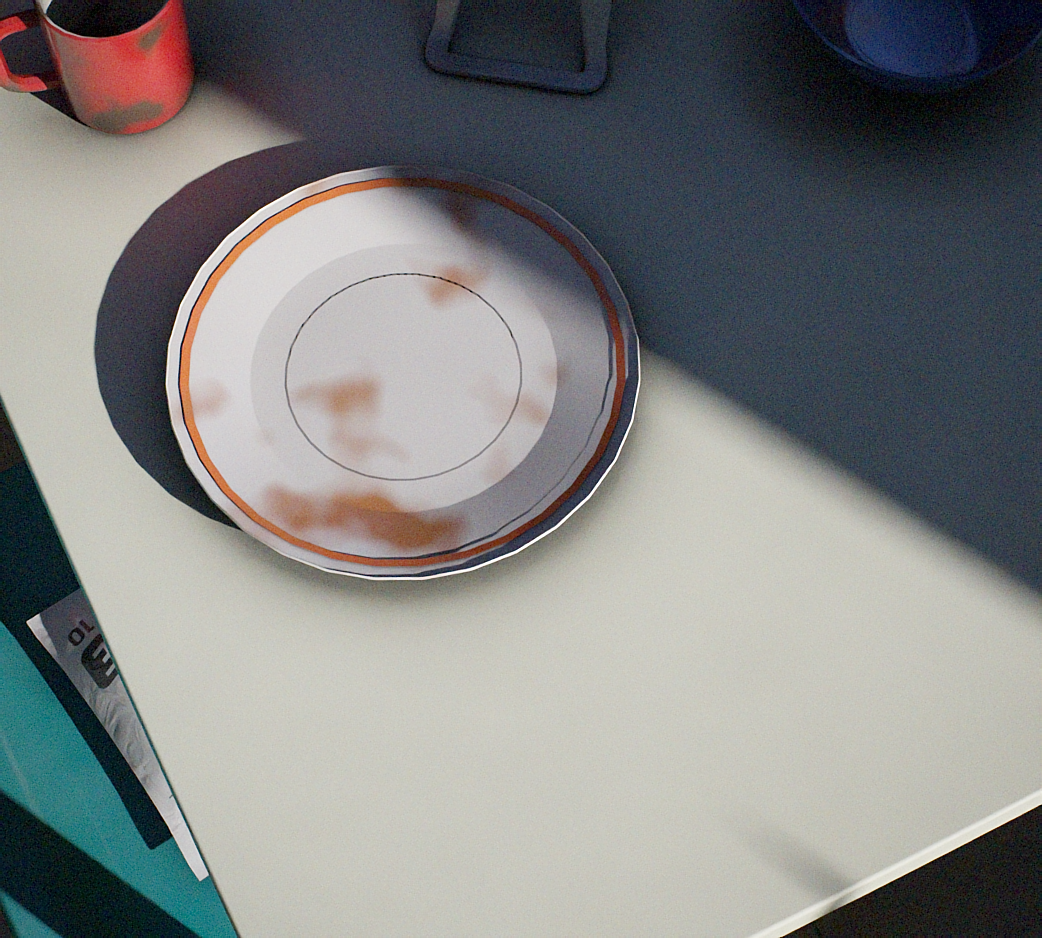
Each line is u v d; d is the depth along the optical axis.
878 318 1.220
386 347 1.204
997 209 1.252
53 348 1.212
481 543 1.142
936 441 1.187
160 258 1.237
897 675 1.128
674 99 1.284
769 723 1.117
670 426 1.191
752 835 1.091
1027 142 1.273
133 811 1.397
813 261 1.236
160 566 1.155
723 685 1.126
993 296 1.227
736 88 1.288
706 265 1.235
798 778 1.104
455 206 1.234
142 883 1.377
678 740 1.113
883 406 1.196
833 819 1.095
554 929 1.071
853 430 1.190
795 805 1.098
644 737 1.114
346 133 1.274
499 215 1.231
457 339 1.206
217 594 1.148
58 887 1.375
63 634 1.433
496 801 1.099
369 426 1.183
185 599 1.147
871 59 1.286
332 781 1.104
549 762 1.108
